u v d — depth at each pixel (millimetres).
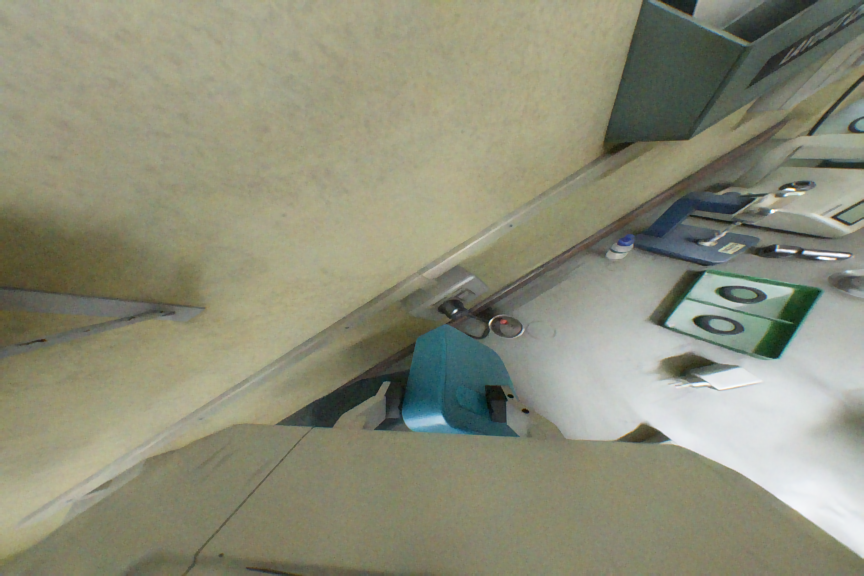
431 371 122
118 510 51
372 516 51
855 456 210
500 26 110
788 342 260
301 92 96
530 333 420
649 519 50
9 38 62
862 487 200
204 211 115
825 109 384
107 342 149
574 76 150
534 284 483
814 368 252
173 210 109
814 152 280
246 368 255
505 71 128
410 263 238
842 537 191
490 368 155
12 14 59
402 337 423
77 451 233
